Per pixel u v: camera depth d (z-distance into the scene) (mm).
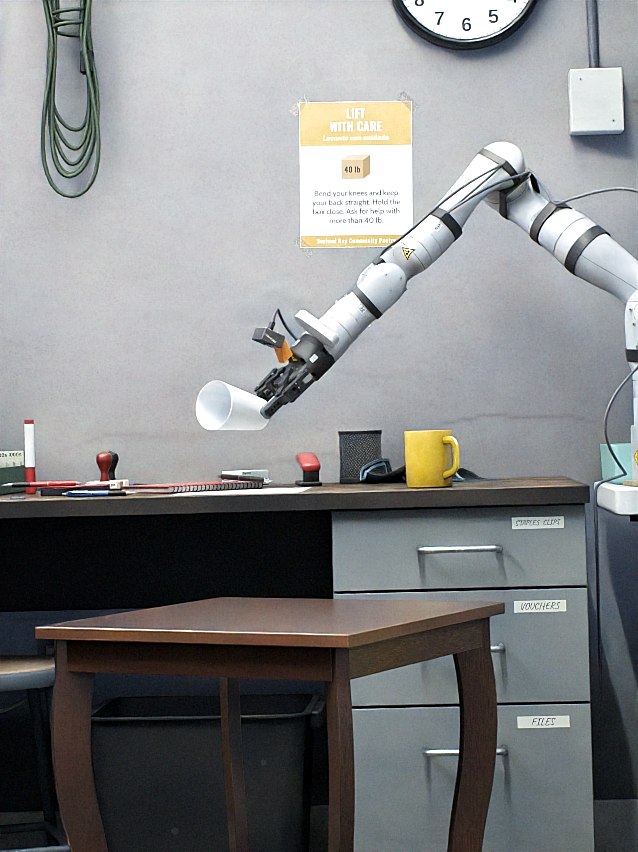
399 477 3944
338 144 4094
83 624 2707
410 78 4088
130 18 4112
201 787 3568
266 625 2622
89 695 2704
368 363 4092
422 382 4088
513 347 4080
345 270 4094
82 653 2684
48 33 4059
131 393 4113
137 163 4112
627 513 3551
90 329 4116
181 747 3566
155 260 4110
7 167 4123
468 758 2845
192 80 4107
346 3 4094
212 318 4106
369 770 3510
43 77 4120
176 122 4108
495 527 3501
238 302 4103
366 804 3510
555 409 4076
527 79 4078
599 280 3729
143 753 3571
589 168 4073
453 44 4048
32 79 4121
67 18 4118
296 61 4098
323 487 3767
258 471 3947
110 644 2663
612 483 3850
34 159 4121
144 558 4067
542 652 3497
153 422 4111
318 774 4097
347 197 4093
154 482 4111
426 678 3506
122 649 2654
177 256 4109
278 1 4100
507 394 4080
